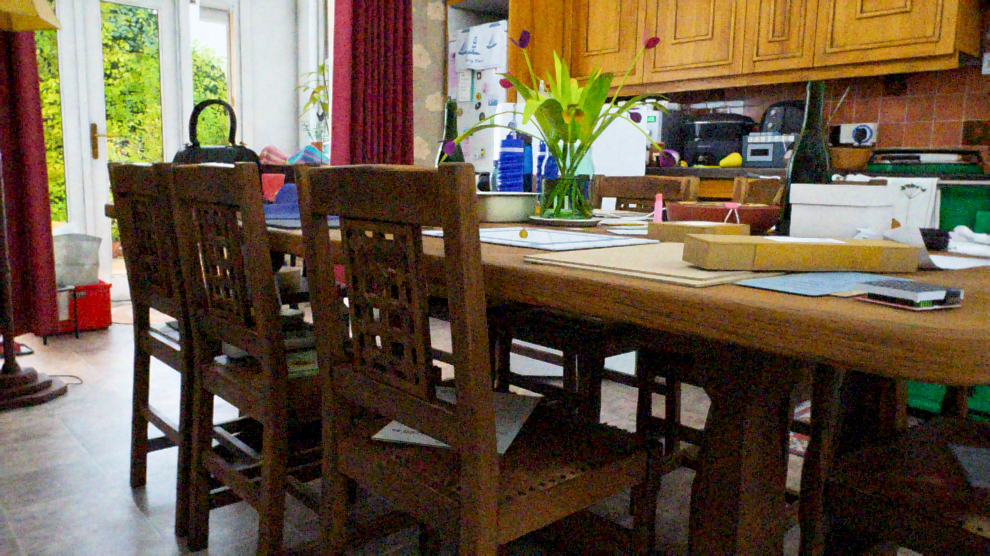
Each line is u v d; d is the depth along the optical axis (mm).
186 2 4612
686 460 1925
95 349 3401
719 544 1020
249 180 1236
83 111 4339
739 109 3759
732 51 3396
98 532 1695
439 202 842
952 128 3051
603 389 2937
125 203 1839
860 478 1019
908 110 3171
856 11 2976
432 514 972
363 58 3785
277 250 1331
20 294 2931
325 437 1167
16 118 2870
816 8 3099
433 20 4247
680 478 2077
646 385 1778
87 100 4357
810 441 1049
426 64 4250
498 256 949
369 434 1149
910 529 943
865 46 2957
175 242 1591
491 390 880
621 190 2292
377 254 976
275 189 2228
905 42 2847
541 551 1654
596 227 1556
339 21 3723
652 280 752
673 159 1432
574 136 1649
